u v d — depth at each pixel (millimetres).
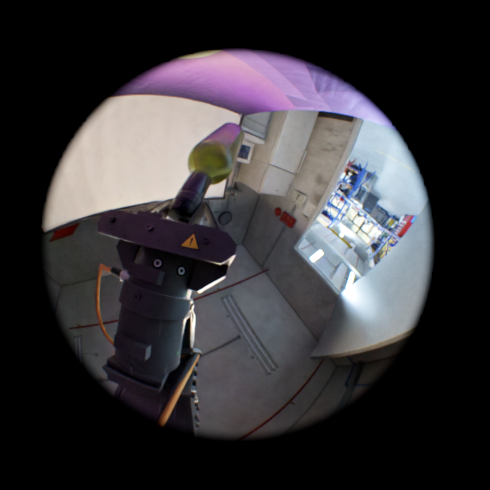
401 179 668
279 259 2087
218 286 2012
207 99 392
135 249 81
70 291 795
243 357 1210
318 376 959
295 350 1343
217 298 1838
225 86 256
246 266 2517
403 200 1049
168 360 51
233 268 2396
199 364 1024
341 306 895
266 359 981
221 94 332
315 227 5617
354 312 621
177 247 60
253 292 2078
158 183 711
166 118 418
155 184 702
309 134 943
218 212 1982
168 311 61
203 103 441
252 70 138
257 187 1344
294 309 1925
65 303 612
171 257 75
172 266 74
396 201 1412
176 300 68
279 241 2010
